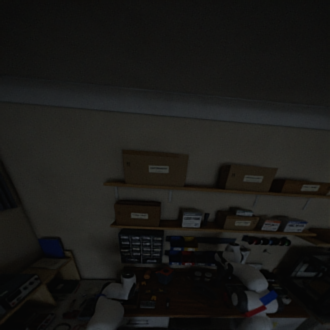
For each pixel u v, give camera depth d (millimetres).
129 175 864
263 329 613
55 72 662
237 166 866
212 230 1075
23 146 934
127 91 767
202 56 523
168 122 890
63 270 1452
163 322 1128
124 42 486
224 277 1433
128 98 806
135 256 1267
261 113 864
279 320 1161
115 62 578
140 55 536
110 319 527
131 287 836
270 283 1460
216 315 1084
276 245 1415
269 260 1517
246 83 654
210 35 444
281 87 666
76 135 911
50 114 854
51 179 1042
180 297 1223
